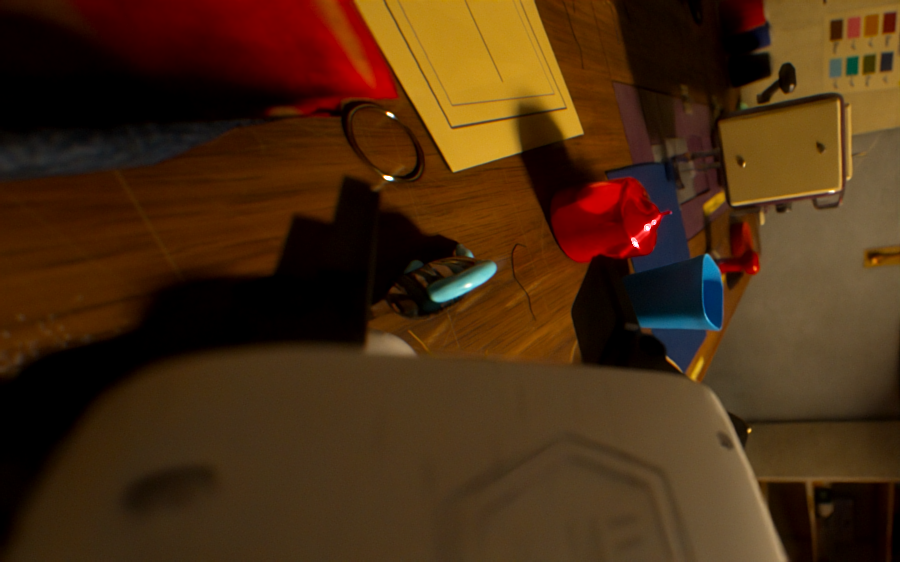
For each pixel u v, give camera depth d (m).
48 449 0.050
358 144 0.169
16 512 0.050
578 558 0.058
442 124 0.205
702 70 0.682
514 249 0.251
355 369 0.057
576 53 0.326
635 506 0.071
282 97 0.104
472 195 0.223
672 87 0.538
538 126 0.275
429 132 0.200
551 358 0.280
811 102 0.398
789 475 1.630
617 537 0.064
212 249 0.128
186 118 0.102
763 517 0.092
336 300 0.080
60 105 0.081
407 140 0.190
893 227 1.437
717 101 0.774
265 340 0.064
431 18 0.203
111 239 0.110
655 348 0.130
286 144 0.147
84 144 0.096
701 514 0.079
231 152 0.133
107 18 0.082
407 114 0.190
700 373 0.597
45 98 0.079
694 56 0.641
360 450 0.051
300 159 0.150
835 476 1.587
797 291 1.620
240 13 0.098
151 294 0.116
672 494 0.077
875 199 1.399
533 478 0.062
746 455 1.777
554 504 0.063
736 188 0.444
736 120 0.410
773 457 1.738
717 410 0.106
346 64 0.115
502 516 0.057
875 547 2.230
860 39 0.935
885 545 1.795
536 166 0.274
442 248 0.204
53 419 0.052
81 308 0.105
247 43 0.099
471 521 0.053
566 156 0.307
